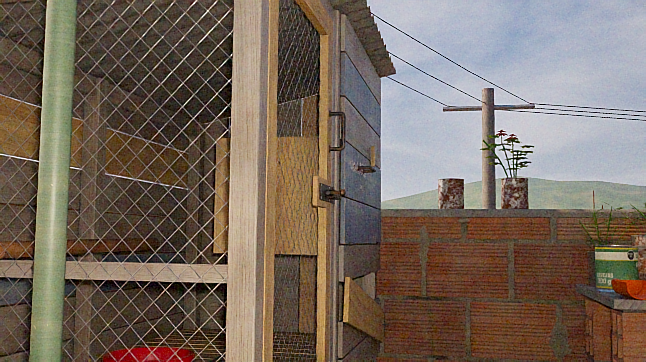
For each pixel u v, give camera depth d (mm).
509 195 2540
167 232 2521
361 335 2096
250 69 1136
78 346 1911
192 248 2671
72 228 1916
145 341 2320
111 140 2129
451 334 2528
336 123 1807
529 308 2475
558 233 2478
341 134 1835
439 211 2575
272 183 1201
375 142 2443
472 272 2531
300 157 1860
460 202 2587
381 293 2597
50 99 996
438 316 2543
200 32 1819
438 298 2581
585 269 2449
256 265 1108
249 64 1138
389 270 2598
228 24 1803
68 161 1006
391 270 2596
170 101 2393
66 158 1002
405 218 2604
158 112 2371
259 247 1124
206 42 1897
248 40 1142
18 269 1231
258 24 1140
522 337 2472
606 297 1875
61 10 1008
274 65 1219
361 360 2090
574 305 2445
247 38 1142
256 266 1108
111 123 2130
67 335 1889
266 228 1164
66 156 1002
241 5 1150
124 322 2202
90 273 1200
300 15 1843
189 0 1640
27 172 1722
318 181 1572
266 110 1169
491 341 2495
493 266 2516
